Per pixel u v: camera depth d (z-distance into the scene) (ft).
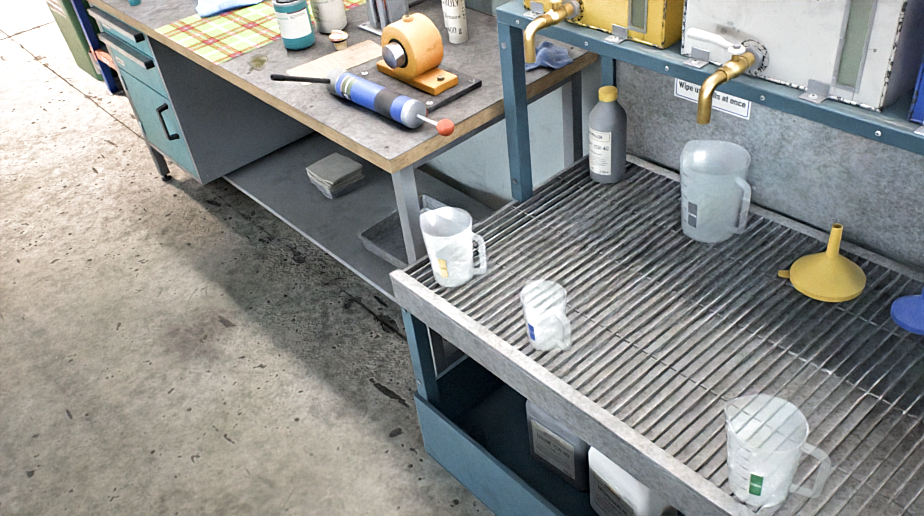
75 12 14.260
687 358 5.582
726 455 4.947
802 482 4.460
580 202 7.141
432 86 6.643
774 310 5.841
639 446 4.758
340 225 9.615
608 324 5.561
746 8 4.474
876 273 5.840
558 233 6.834
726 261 6.308
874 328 5.600
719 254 6.042
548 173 8.661
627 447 4.822
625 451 4.861
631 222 6.469
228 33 8.364
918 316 5.165
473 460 6.778
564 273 6.030
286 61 7.679
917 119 4.060
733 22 4.575
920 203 5.409
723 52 4.717
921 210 5.427
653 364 5.234
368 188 10.172
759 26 4.466
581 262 6.105
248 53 7.924
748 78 4.633
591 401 5.056
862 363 5.084
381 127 6.481
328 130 6.640
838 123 4.276
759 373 5.079
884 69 4.064
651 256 6.458
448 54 7.382
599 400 5.385
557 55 6.930
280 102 7.104
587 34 5.349
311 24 7.819
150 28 8.766
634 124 7.015
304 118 6.885
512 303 5.860
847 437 4.950
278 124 10.925
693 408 5.247
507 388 7.942
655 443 5.072
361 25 8.091
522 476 7.138
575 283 6.315
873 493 4.361
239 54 7.919
